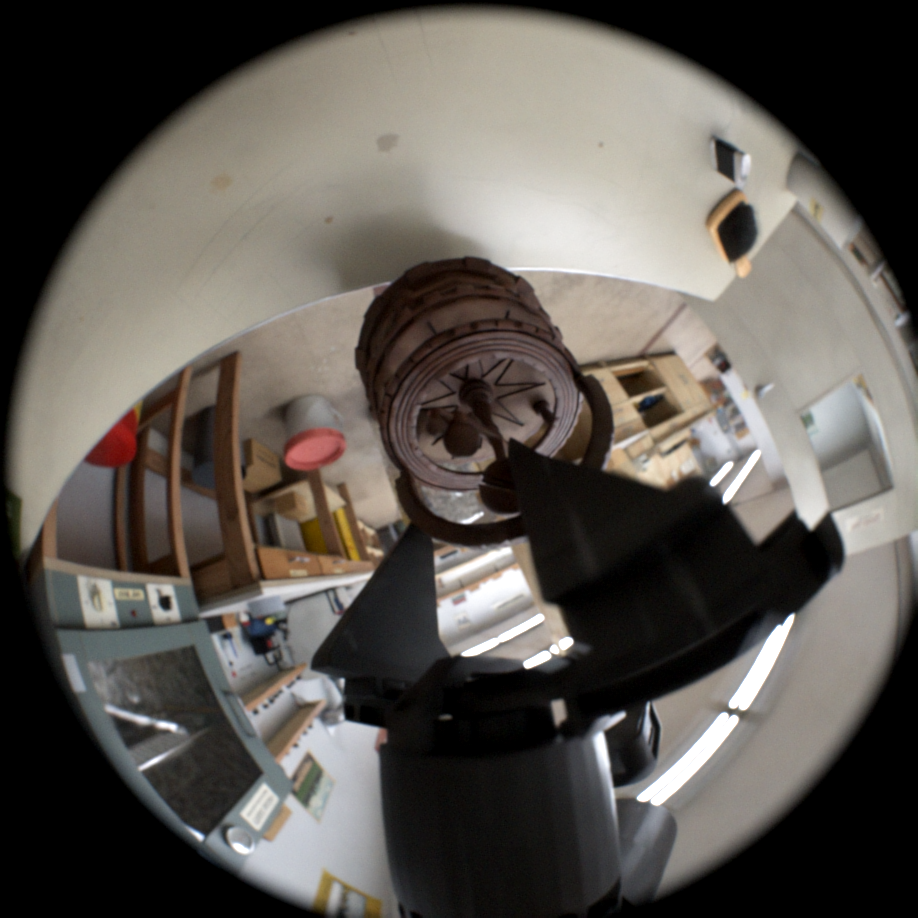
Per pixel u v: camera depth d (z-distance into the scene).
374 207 0.096
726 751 0.413
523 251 0.162
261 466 1.222
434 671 0.055
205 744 0.224
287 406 1.149
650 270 0.210
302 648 1.255
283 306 0.127
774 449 2.693
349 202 0.086
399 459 0.140
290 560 0.731
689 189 0.094
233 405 0.649
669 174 0.084
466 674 0.054
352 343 1.020
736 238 0.124
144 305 0.052
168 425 0.722
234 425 0.638
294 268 0.107
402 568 0.109
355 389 1.308
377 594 0.094
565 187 0.109
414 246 0.132
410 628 0.096
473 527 0.109
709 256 0.186
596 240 0.162
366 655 0.077
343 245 0.111
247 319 0.117
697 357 3.167
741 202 0.077
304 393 1.138
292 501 1.531
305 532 2.202
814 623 0.566
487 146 0.075
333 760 0.872
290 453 1.094
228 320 0.108
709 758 0.444
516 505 0.103
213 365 0.688
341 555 1.433
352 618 0.082
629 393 2.742
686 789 0.341
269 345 0.792
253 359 0.798
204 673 0.304
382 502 3.461
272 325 0.725
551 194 0.114
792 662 0.530
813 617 0.612
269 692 0.725
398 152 0.067
